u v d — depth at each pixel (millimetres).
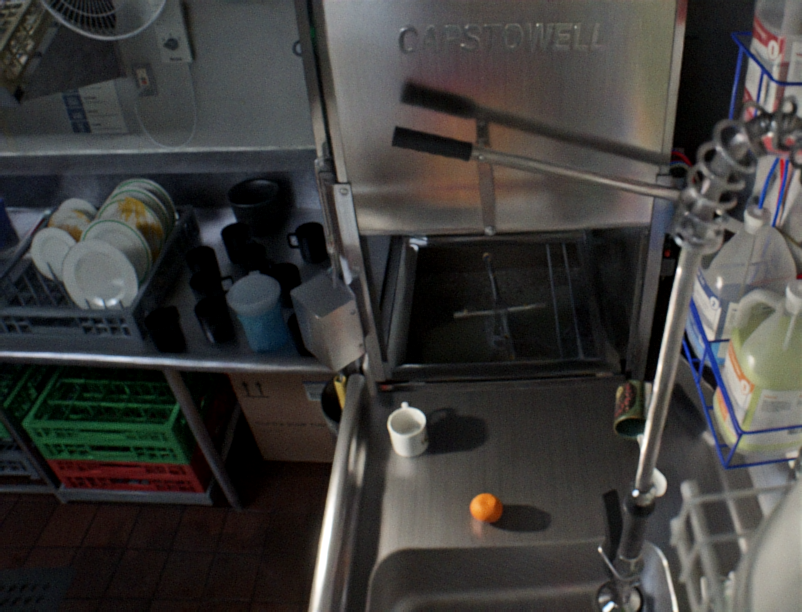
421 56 1106
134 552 1839
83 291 1611
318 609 973
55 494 1934
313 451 2188
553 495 1264
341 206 1225
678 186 1391
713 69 1567
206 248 1791
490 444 1375
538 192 1249
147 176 2040
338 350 1303
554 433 1404
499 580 1235
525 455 1352
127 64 1918
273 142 2091
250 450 2237
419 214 1256
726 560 1126
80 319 1541
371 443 1364
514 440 1386
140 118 2010
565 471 1316
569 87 1154
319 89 1164
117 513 1951
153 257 1804
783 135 532
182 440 1819
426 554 1163
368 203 1235
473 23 1086
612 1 1085
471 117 1167
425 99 1144
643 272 1396
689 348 1801
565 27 1099
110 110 1982
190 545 1882
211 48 1921
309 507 2052
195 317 1673
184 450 1822
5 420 1737
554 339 1898
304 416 2091
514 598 1247
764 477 1123
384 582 1151
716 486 1275
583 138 1204
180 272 1832
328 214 1259
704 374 1661
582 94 1162
